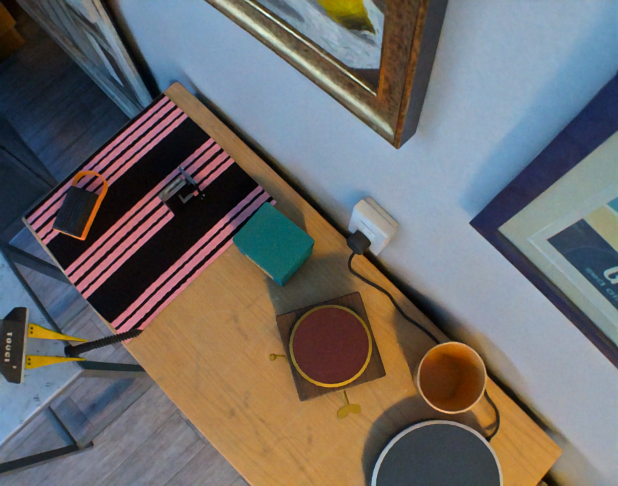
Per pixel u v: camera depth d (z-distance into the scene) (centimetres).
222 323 93.2
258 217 89.2
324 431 88.4
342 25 44.3
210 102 107.5
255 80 76.7
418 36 34.7
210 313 93.7
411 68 38.3
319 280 95.1
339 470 86.7
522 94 35.6
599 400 63.7
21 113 200.8
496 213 47.3
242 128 103.5
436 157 52.6
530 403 89.5
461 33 35.7
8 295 101.5
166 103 104.1
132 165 100.7
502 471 86.2
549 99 33.7
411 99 42.9
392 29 38.3
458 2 33.5
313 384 81.6
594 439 75.8
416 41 35.2
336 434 88.3
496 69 35.8
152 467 166.6
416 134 52.3
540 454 86.7
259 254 87.6
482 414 88.8
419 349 91.8
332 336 82.2
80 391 173.0
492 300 69.0
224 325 93.1
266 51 65.3
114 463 166.9
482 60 36.2
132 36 116.5
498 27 32.4
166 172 100.3
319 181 90.5
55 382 97.1
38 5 172.7
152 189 99.4
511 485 85.5
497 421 87.8
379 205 76.3
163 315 93.6
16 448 167.7
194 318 93.5
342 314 83.1
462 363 87.7
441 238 67.4
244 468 86.9
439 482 81.2
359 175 73.5
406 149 56.5
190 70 100.4
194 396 90.0
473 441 82.7
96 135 197.5
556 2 27.1
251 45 67.5
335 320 82.8
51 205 98.8
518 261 50.7
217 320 93.4
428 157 54.0
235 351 92.0
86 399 172.3
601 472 85.0
